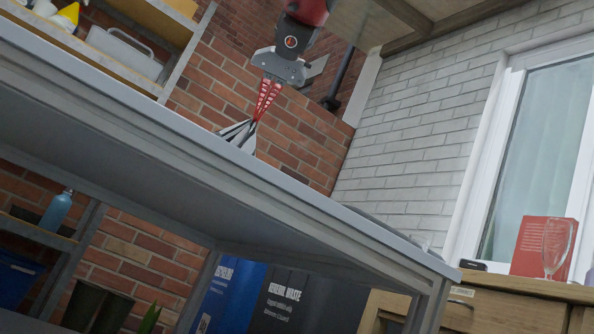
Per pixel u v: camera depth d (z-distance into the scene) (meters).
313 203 0.811
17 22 2.011
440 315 0.945
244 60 2.728
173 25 2.307
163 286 2.392
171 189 1.229
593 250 1.579
